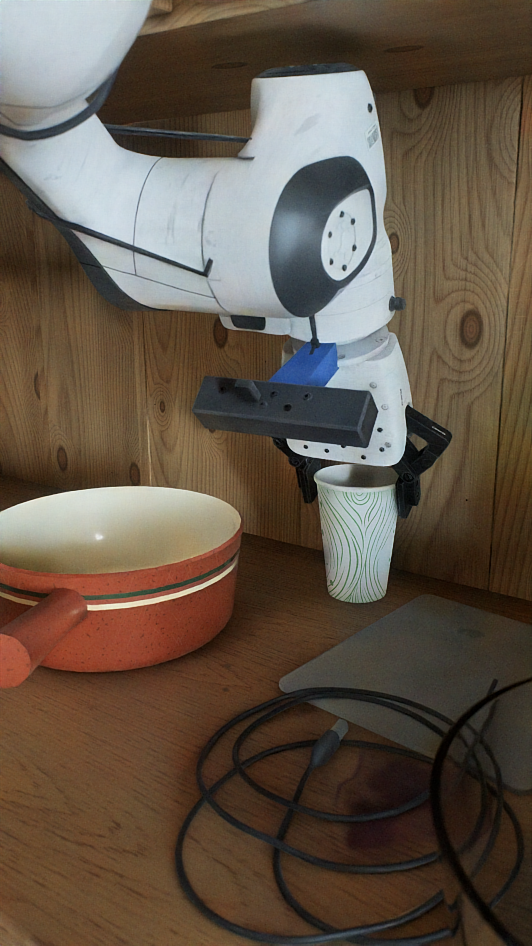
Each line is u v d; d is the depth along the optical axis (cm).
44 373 104.9
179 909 39.9
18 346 106.6
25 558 73.0
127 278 52.2
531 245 66.4
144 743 53.1
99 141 47.4
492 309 69.4
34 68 30.6
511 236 67.2
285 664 62.8
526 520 71.9
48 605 54.3
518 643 64.7
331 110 50.0
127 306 55.4
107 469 102.0
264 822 45.8
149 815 46.5
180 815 46.4
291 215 45.9
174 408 93.1
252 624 69.4
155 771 50.3
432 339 73.2
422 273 72.3
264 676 61.1
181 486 95.3
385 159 71.9
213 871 42.3
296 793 47.3
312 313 50.7
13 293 104.8
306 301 48.9
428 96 68.5
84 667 60.4
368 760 51.2
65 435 105.2
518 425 70.4
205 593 62.4
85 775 50.0
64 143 44.2
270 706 57.2
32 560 73.8
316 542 85.8
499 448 71.9
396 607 72.3
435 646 64.4
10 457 112.9
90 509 77.0
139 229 50.0
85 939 38.3
